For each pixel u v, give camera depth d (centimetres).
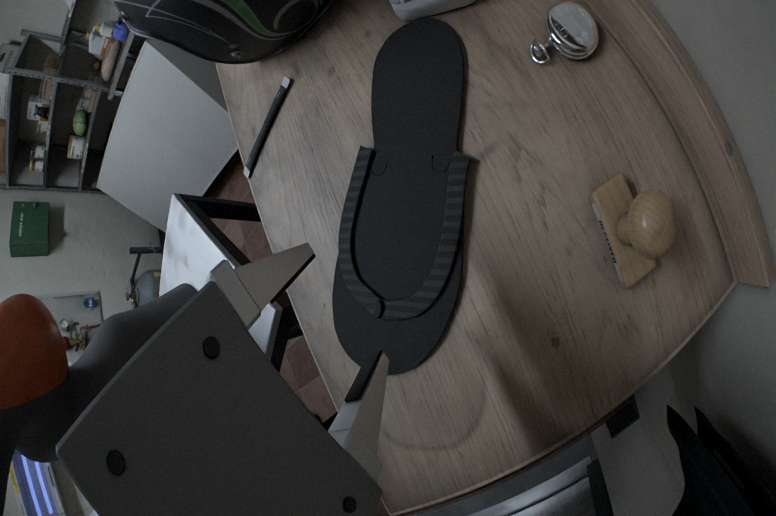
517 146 20.0
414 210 23.4
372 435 14.2
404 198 23.8
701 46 7.8
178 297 46.7
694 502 14.2
